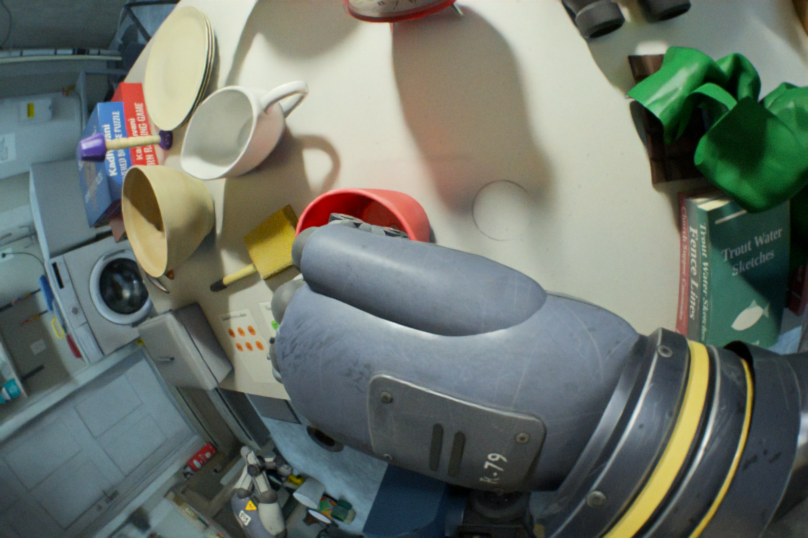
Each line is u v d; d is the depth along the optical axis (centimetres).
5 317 76.1
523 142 24.9
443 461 6.0
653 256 23.3
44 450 75.7
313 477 209.4
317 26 27.3
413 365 6.2
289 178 34.2
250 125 33.0
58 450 85.9
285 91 23.8
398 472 148.9
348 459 177.3
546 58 21.8
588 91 21.5
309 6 26.8
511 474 5.3
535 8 20.4
